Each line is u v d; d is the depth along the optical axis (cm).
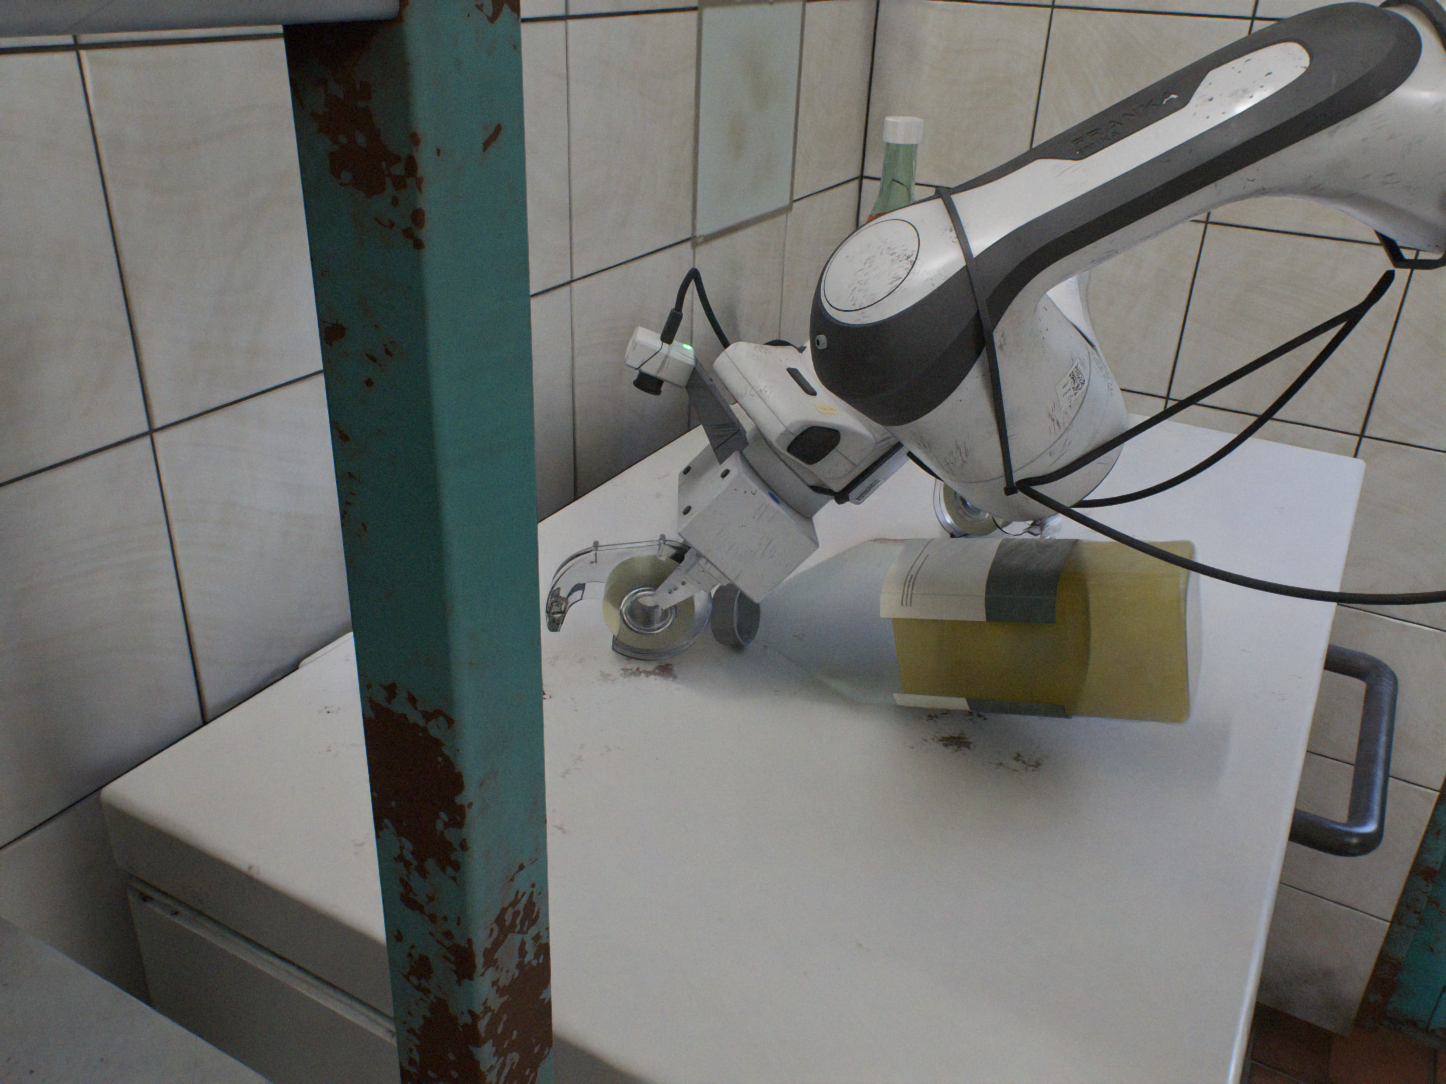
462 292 22.2
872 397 52.1
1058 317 54.7
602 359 106.2
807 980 51.7
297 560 80.0
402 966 30.3
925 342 50.0
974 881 57.5
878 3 138.4
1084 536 91.2
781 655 74.6
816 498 67.4
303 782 62.1
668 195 109.1
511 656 26.7
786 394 61.0
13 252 58.6
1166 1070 48.5
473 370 23.0
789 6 119.9
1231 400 135.2
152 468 68.4
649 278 109.7
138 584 69.5
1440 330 122.9
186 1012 65.5
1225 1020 50.8
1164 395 138.6
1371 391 128.1
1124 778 65.0
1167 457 105.8
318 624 83.2
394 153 20.6
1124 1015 50.8
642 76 100.9
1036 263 49.1
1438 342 123.4
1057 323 54.3
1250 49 48.0
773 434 60.3
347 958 55.2
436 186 20.9
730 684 71.6
